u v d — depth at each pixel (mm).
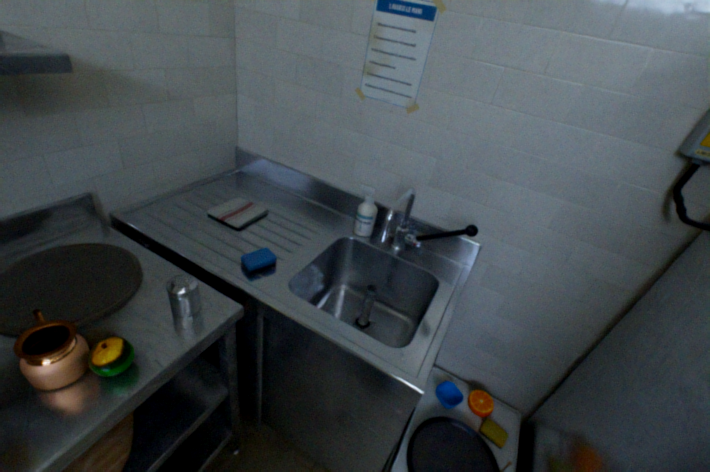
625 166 887
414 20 972
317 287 1232
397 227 1207
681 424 650
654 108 811
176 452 1169
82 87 924
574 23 813
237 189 1417
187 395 1045
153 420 970
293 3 1123
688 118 790
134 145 1115
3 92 791
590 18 796
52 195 964
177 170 1302
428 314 986
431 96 1043
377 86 1108
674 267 883
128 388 669
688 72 758
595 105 862
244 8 1218
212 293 913
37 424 592
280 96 1309
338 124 1241
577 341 1165
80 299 810
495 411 1382
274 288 968
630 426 782
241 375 1234
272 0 1153
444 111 1044
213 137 1393
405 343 1186
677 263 878
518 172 1019
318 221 1313
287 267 1054
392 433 928
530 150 977
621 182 907
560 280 1101
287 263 1071
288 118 1336
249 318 1026
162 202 1240
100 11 892
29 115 849
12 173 865
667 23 741
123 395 656
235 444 1308
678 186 827
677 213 820
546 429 1180
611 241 980
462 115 1024
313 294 1222
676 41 746
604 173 916
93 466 852
